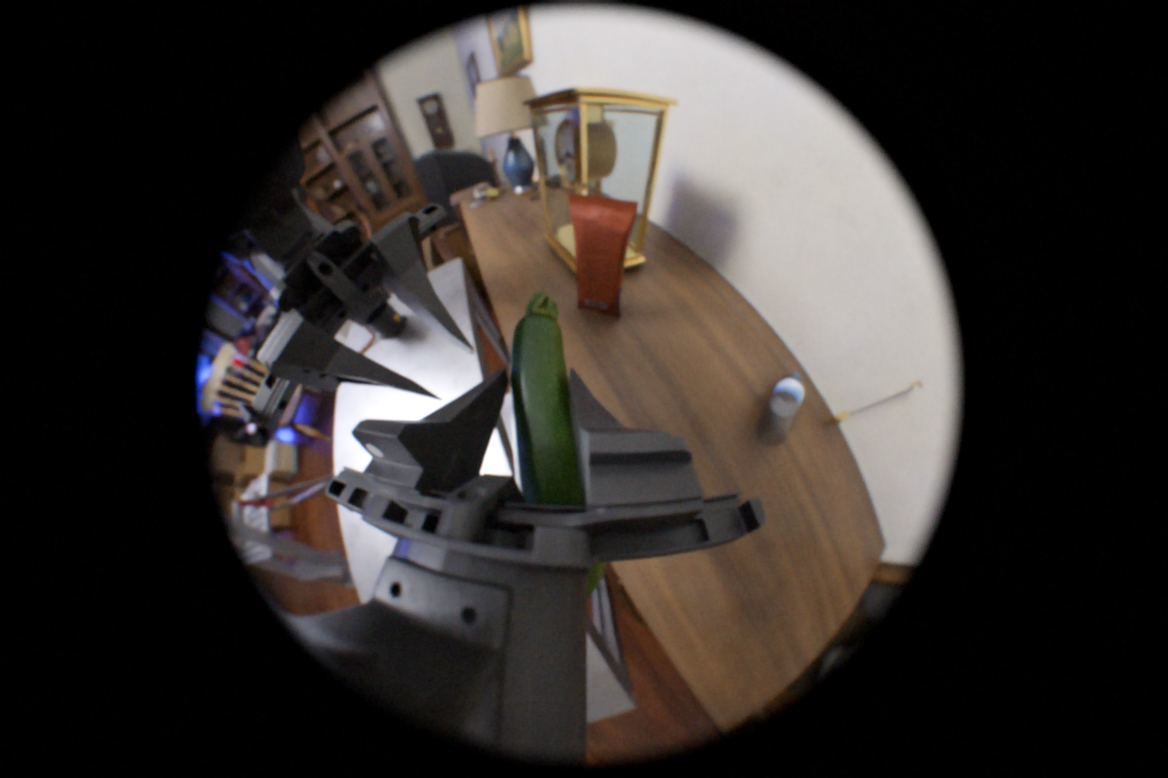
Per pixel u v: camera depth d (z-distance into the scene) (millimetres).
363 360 70
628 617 746
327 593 608
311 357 52
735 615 159
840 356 232
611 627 250
